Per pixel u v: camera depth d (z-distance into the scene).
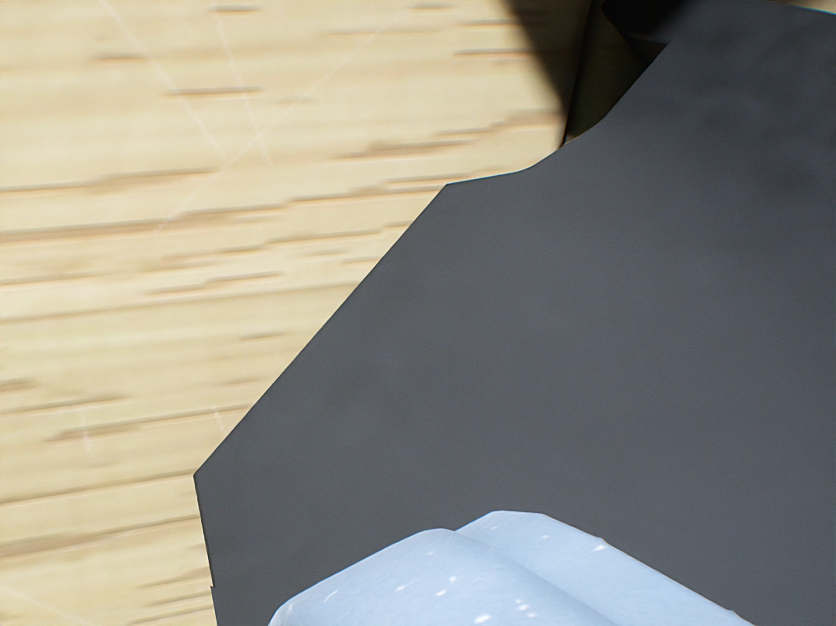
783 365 0.119
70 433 0.132
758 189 0.127
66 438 0.132
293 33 0.129
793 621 0.111
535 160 0.145
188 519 0.140
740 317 0.123
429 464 0.129
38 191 0.123
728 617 0.080
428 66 0.136
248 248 0.134
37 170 0.123
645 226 0.130
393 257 0.139
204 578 0.143
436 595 0.086
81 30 0.120
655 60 0.136
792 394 0.118
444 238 0.138
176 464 0.138
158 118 0.126
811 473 0.115
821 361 0.118
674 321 0.125
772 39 0.132
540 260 0.133
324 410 0.135
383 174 0.137
